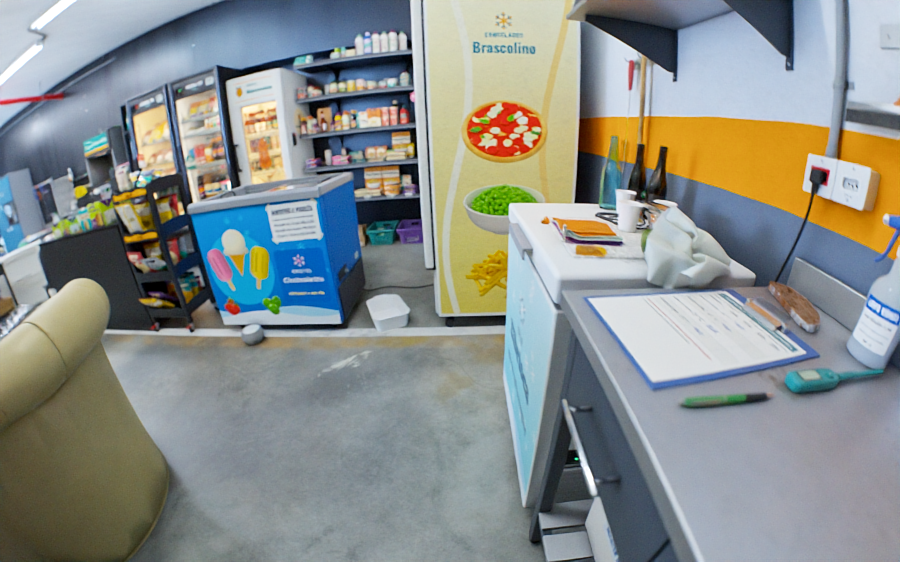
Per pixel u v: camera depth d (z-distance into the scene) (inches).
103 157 116.35
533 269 33.35
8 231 114.94
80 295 26.83
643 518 12.00
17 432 17.30
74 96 102.04
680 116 36.57
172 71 105.85
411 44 114.96
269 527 37.48
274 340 78.99
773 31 17.04
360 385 64.62
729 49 24.93
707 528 7.92
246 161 113.77
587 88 66.47
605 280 24.46
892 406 9.61
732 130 27.82
